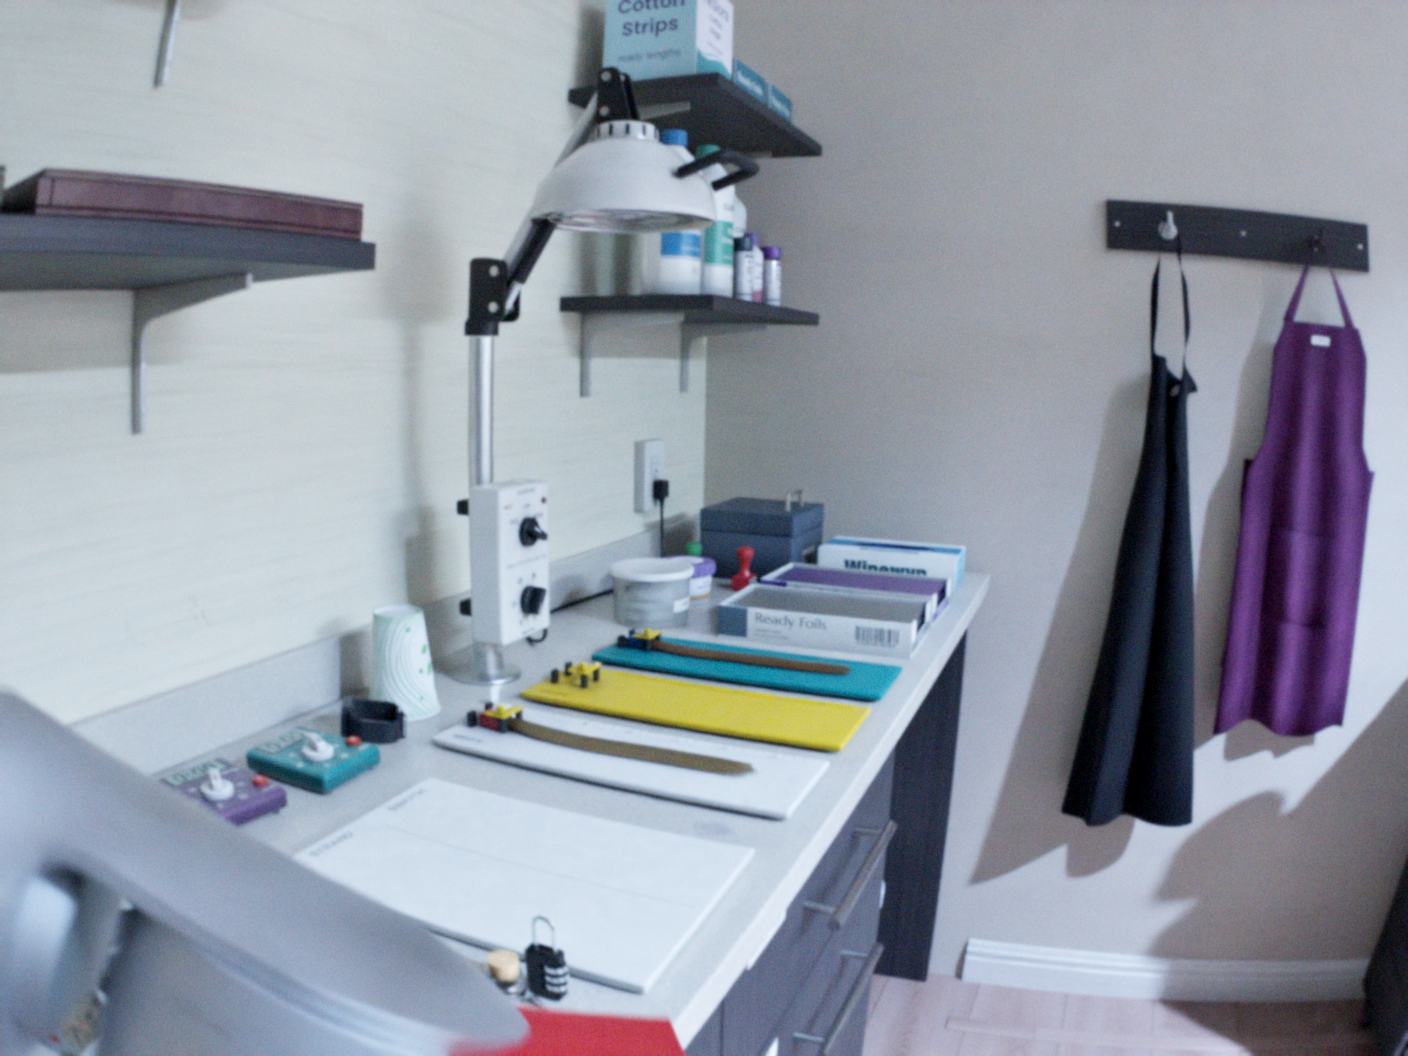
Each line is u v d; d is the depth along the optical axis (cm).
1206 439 162.6
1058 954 182.7
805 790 82.7
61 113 62.2
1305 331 148.6
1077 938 181.5
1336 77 142.1
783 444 192.5
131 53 67.9
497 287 105.6
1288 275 152.7
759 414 193.5
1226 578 163.9
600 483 159.9
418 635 98.7
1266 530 157.2
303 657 97.0
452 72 113.2
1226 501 162.5
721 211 148.8
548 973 52.5
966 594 161.7
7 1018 9.2
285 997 9.8
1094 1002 177.1
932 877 187.4
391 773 84.5
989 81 168.3
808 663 116.9
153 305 73.2
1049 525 175.5
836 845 89.8
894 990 188.3
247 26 80.7
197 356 82.7
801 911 80.3
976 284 174.9
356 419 105.3
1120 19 156.9
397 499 113.2
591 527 158.2
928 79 172.5
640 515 174.3
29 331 63.7
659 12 133.5
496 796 79.4
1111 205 162.1
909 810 187.6
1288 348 150.6
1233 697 160.3
